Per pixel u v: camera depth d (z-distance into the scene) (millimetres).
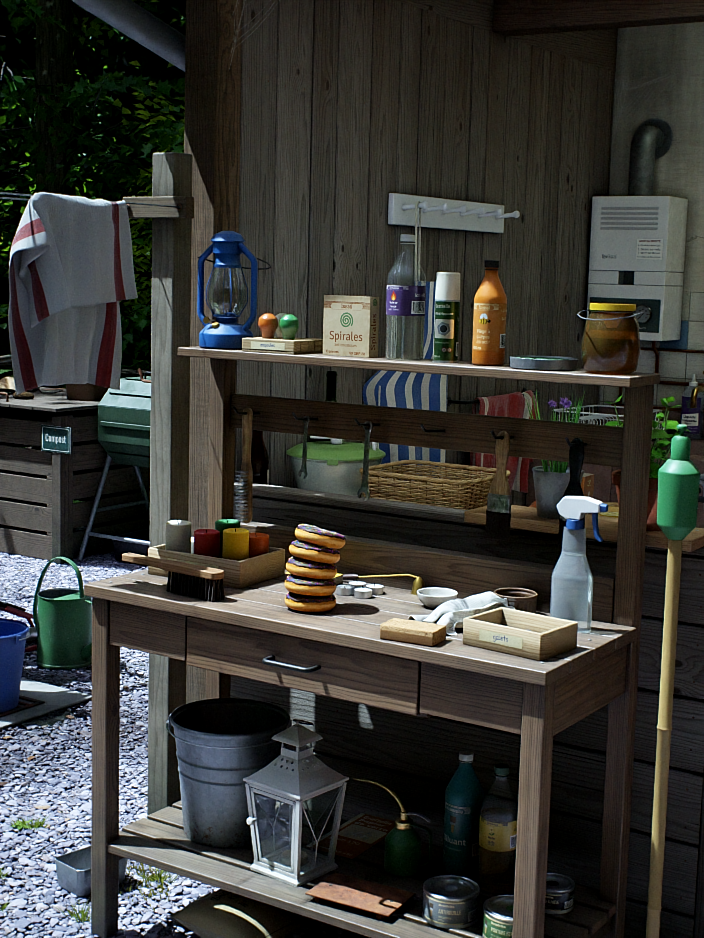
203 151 3504
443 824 3312
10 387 7756
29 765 4275
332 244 3942
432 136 4334
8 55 17120
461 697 2625
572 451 2849
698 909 2985
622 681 2850
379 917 2822
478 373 2859
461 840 3021
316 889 2914
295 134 3754
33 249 2949
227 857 3104
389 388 4158
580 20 4412
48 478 7171
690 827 2979
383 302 4192
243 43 3536
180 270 3441
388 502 3352
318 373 3946
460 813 3014
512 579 2982
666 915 3028
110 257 3140
